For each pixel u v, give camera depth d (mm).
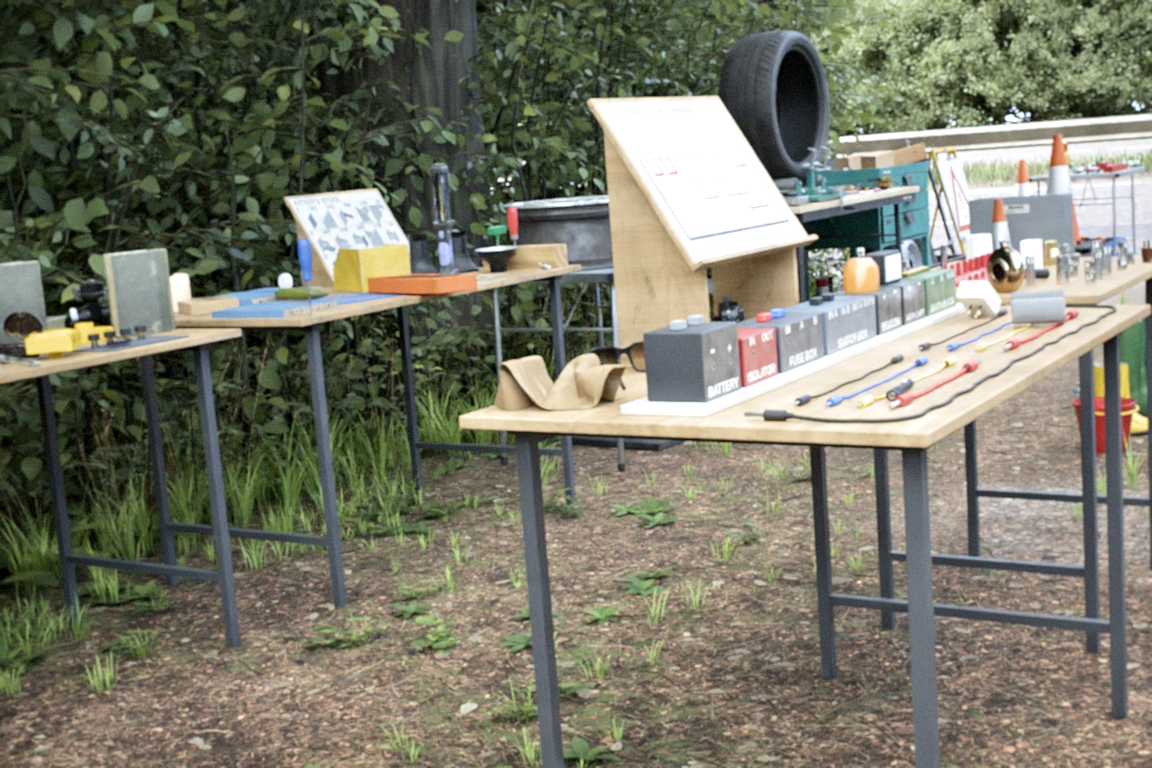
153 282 3608
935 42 34219
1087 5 34439
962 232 10952
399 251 4350
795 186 6467
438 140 5886
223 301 4041
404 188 6226
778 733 2859
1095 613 3147
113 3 5725
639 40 8262
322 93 6236
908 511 1872
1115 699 2809
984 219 9620
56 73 4747
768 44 6378
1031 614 2879
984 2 34376
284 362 5327
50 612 3815
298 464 5321
